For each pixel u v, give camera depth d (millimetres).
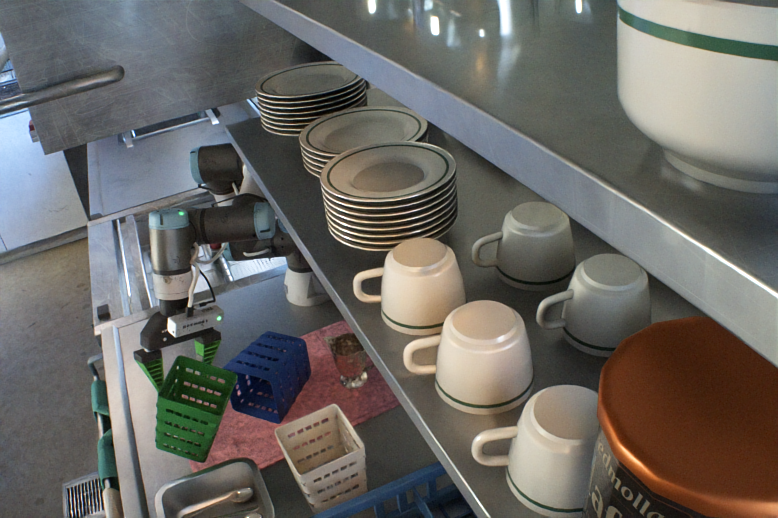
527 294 612
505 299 608
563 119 245
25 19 1076
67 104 1186
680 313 567
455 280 570
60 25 1109
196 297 1547
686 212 182
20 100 1101
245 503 1037
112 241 1819
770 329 154
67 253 3496
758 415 262
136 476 1083
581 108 254
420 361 549
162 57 1224
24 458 2243
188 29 1218
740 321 163
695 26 157
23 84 1130
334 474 950
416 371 520
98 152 2425
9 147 3134
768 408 265
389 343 572
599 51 318
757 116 159
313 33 436
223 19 1238
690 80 166
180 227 981
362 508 917
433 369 519
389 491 925
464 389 486
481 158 865
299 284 1455
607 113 248
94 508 2043
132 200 2027
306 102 936
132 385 1299
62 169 3319
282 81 1004
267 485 1067
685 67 165
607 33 347
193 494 1024
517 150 243
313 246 717
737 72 155
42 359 2726
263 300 1509
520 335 479
